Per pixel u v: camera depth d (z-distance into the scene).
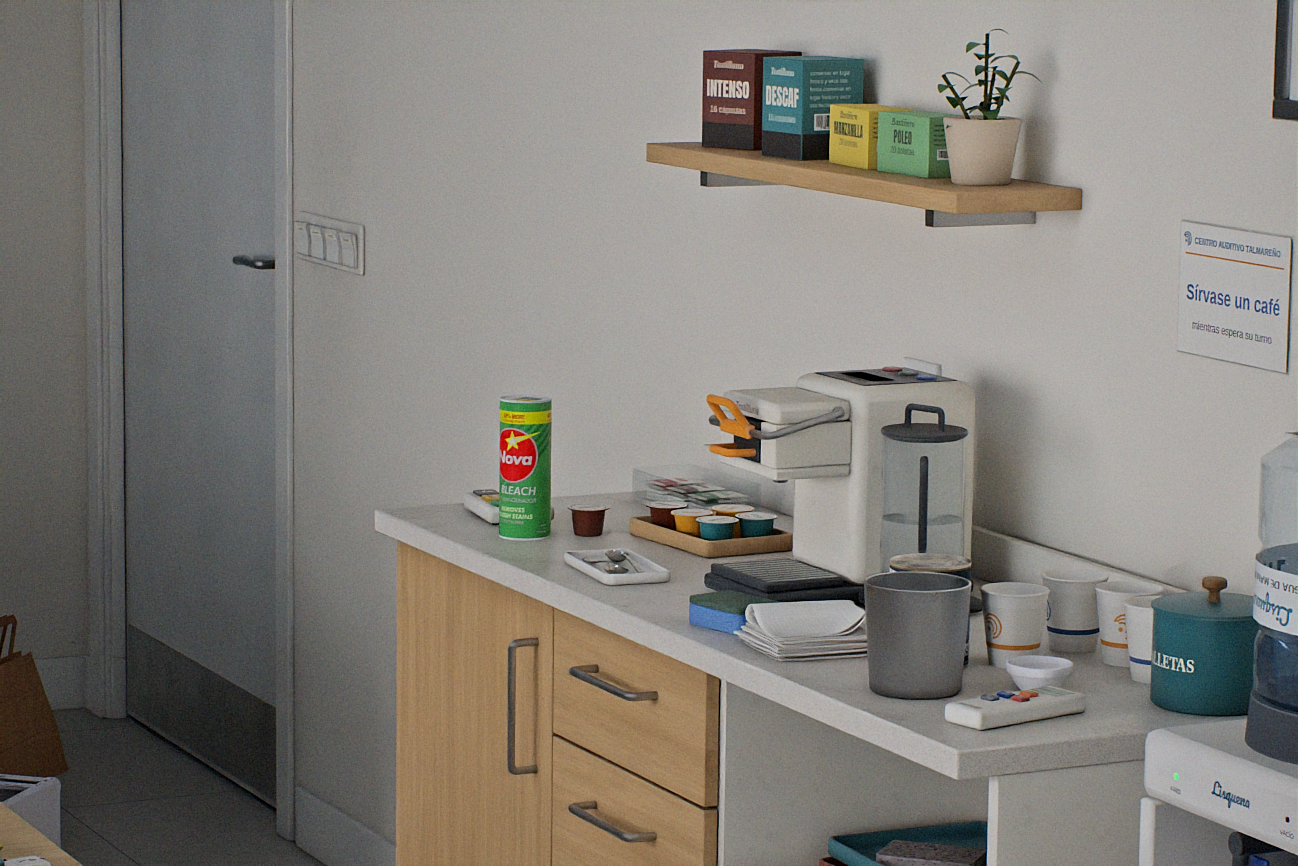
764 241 5.098
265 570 7.029
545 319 5.749
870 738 3.852
